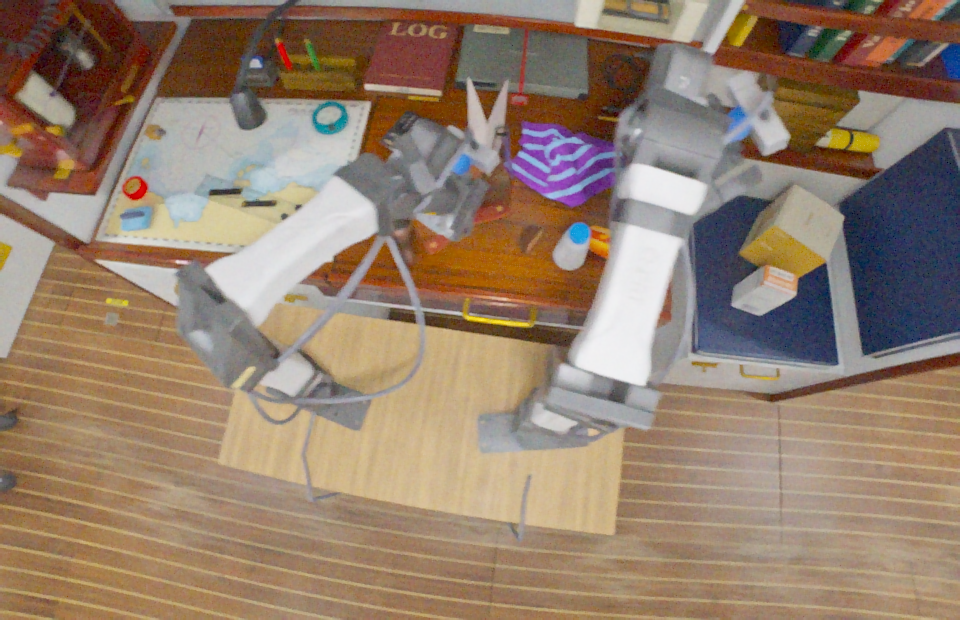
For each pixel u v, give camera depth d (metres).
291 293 1.031
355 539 1.486
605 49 1.119
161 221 0.967
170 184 0.997
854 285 1.203
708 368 1.366
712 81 1.193
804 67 0.835
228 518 1.499
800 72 0.847
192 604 1.405
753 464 1.553
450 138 0.559
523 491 0.797
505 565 1.461
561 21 0.821
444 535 1.493
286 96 1.073
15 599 1.400
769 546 1.463
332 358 0.872
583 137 1.019
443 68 1.067
